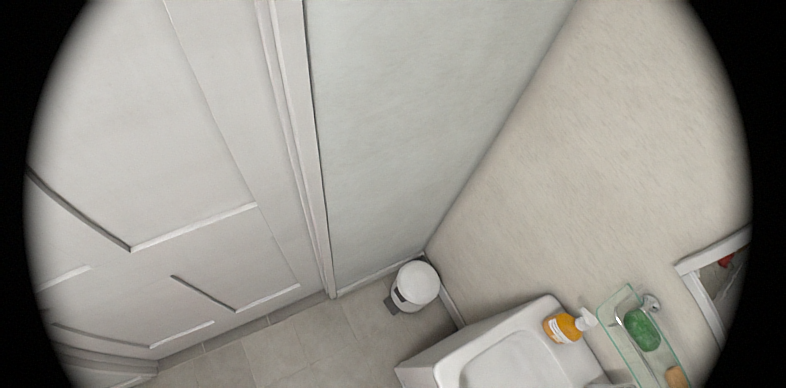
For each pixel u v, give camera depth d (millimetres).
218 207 669
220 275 951
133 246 631
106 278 649
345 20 366
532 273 930
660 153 491
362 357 1485
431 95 571
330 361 1460
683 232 495
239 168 580
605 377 764
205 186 595
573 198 701
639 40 452
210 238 729
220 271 929
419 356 1251
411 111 584
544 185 768
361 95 488
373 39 409
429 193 993
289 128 514
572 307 821
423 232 1363
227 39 371
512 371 878
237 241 801
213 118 476
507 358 891
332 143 555
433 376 745
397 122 593
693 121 423
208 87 413
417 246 1533
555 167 717
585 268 736
